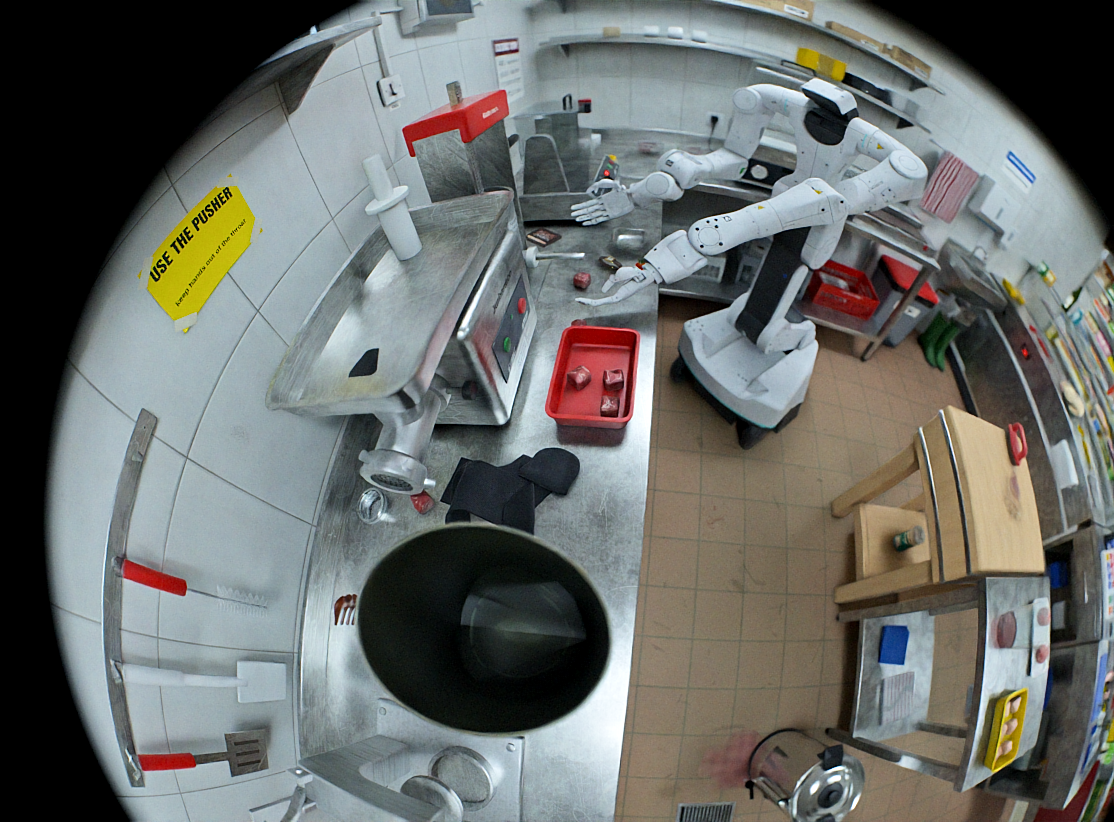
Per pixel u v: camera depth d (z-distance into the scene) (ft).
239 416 1.147
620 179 3.459
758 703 4.527
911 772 3.966
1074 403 2.591
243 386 1.128
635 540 2.153
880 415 5.857
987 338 4.754
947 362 6.476
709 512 5.296
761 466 5.505
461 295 1.296
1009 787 2.650
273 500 1.498
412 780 1.250
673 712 4.519
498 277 1.645
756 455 5.557
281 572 1.579
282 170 0.685
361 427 2.221
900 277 4.753
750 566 5.075
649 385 2.450
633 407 2.212
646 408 2.398
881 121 2.262
